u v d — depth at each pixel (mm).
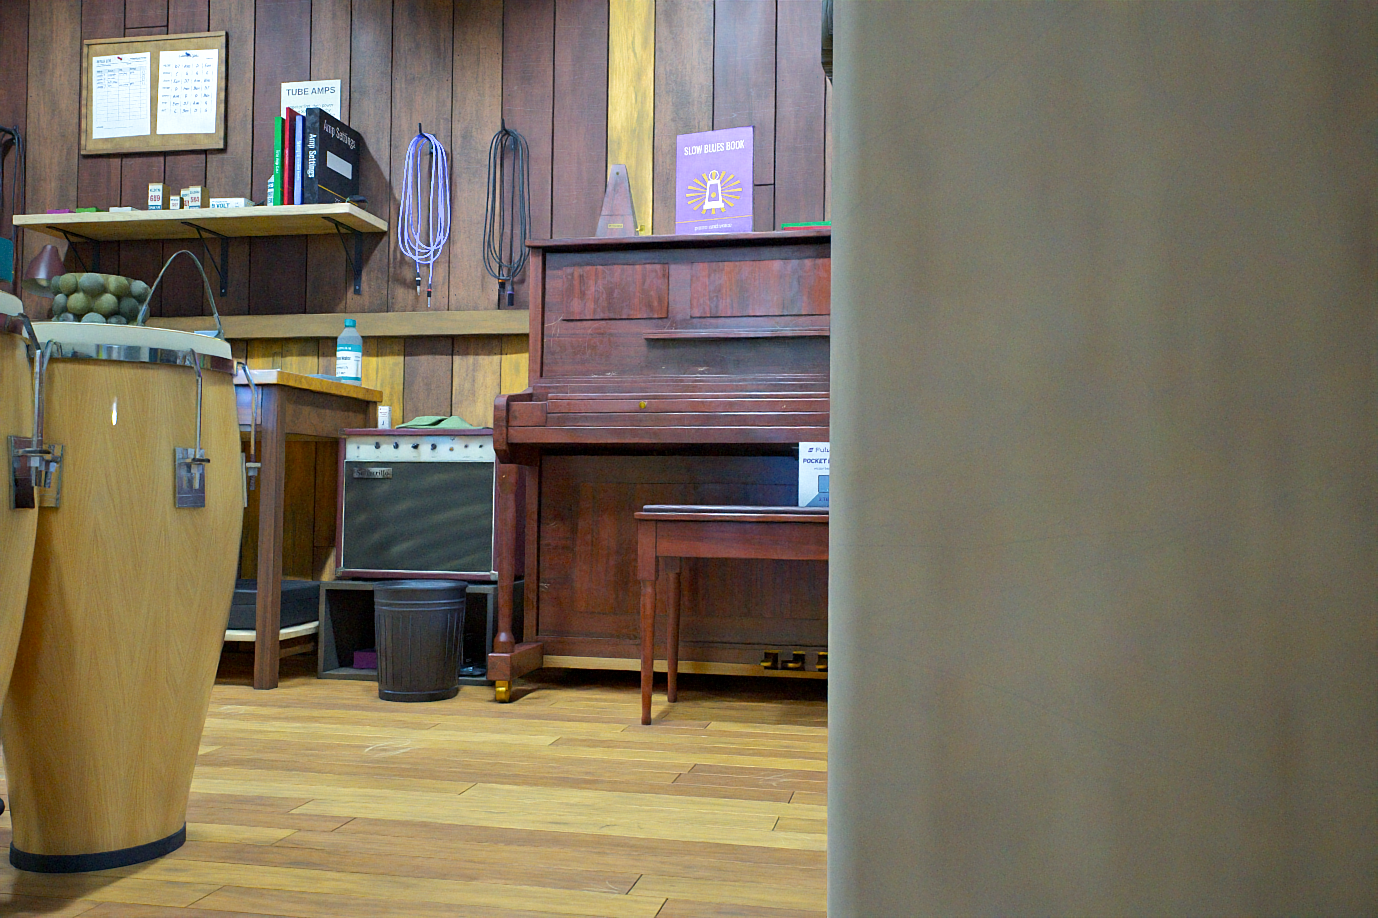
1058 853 95
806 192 3462
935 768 97
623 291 3136
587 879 1574
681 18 3567
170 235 3845
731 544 2614
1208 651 93
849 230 101
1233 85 94
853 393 100
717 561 3047
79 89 3996
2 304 1337
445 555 3271
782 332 3001
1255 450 93
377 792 2023
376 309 3734
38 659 1563
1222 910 92
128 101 3936
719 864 1644
